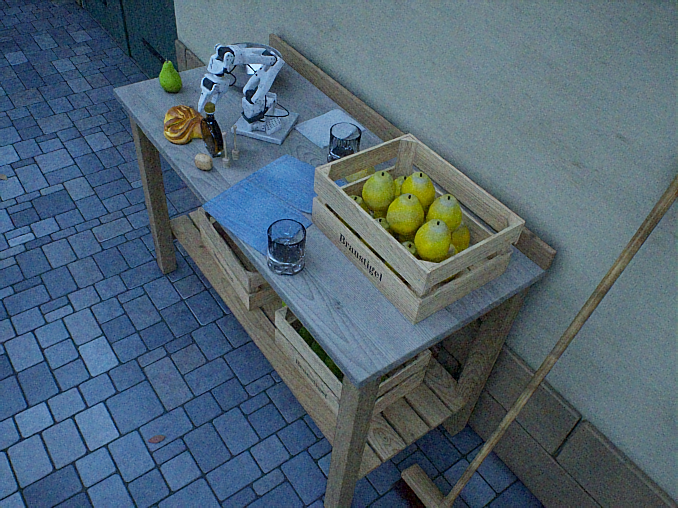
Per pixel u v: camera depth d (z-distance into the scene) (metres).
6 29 3.801
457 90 1.530
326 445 1.976
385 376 1.908
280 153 1.721
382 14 1.652
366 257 1.368
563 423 1.653
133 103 1.841
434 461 1.968
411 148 1.536
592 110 1.238
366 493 1.873
